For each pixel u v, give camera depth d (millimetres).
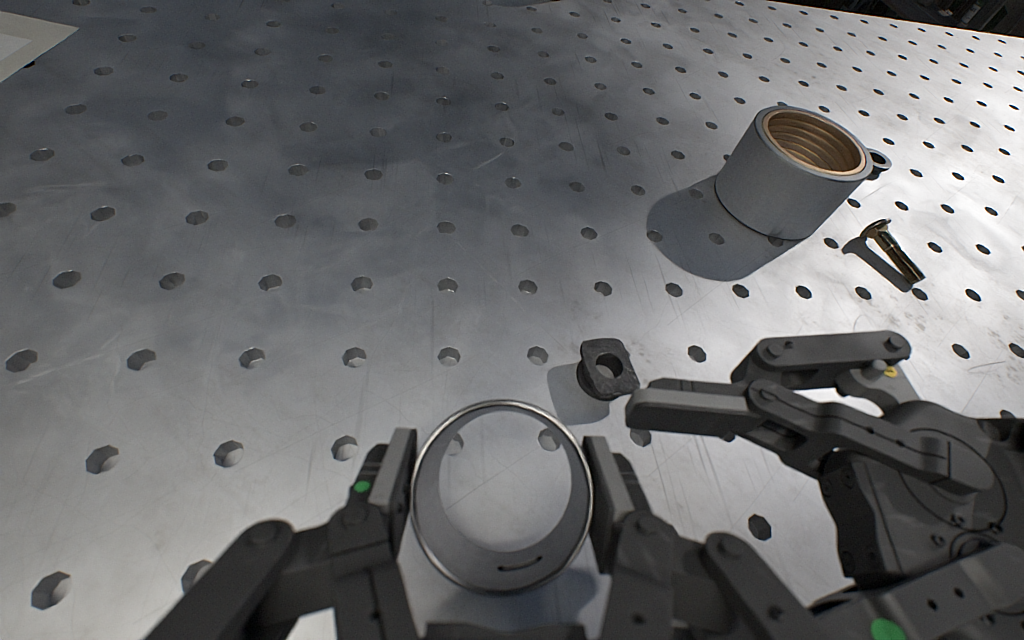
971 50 688
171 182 304
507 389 257
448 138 382
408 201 328
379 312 273
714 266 339
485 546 211
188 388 231
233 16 427
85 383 224
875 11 2387
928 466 142
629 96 457
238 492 208
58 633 173
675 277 327
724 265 342
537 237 328
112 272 260
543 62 468
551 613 201
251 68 387
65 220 274
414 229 314
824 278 351
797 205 340
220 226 290
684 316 308
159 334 244
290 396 236
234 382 236
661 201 372
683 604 111
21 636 170
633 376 257
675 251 342
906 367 313
